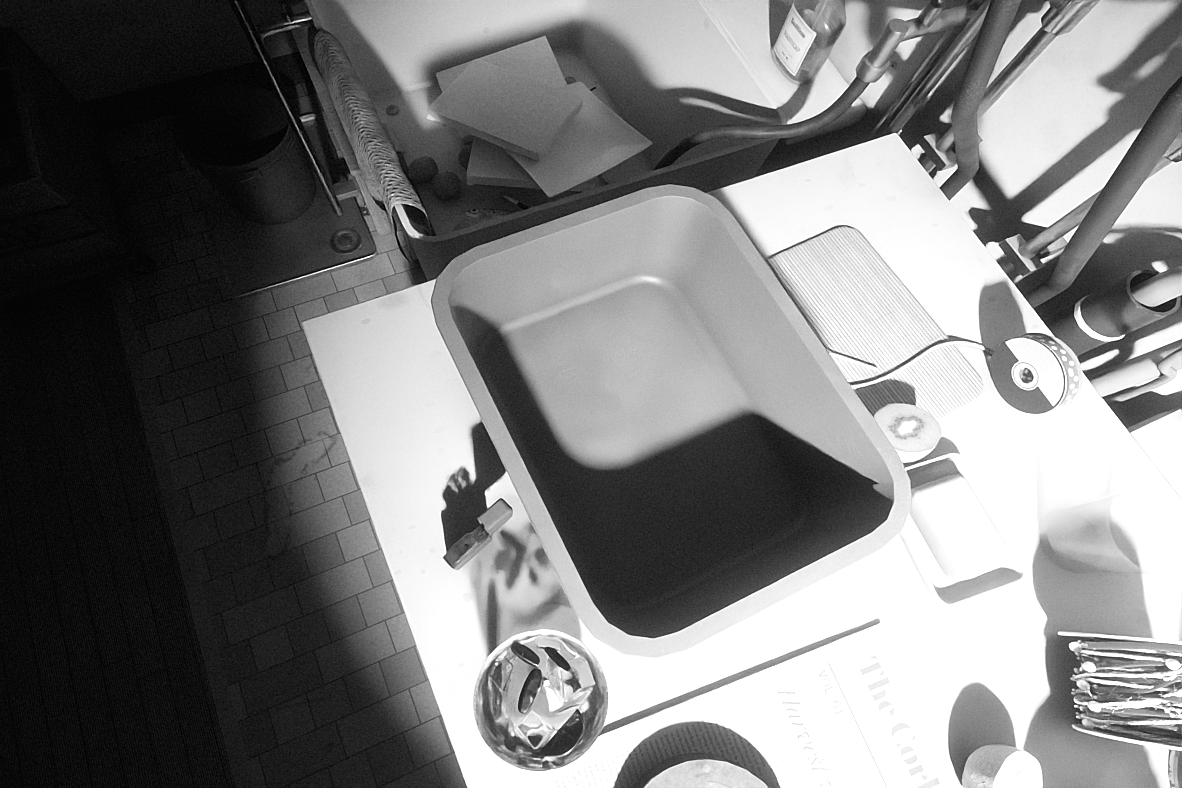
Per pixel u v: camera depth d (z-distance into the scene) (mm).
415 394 548
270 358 1526
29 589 1312
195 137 1508
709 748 461
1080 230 468
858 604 509
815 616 504
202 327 1543
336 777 1229
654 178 741
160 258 1602
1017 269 646
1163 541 544
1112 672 448
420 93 1148
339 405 540
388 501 514
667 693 477
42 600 1307
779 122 781
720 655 489
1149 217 568
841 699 479
